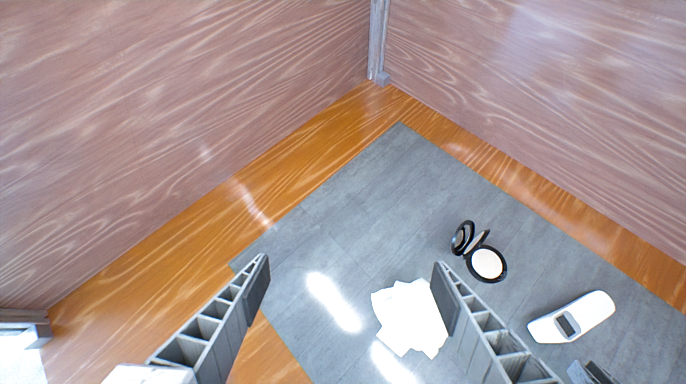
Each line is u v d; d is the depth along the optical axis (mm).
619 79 342
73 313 441
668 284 415
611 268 431
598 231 464
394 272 448
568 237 461
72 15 252
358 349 395
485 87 493
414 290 391
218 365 90
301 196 531
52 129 298
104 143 347
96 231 420
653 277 422
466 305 106
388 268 451
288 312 425
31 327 408
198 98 401
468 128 588
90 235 417
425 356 386
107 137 345
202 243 492
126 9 278
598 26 324
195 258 479
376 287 437
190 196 519
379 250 468
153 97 354
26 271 379
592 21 325
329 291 438
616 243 452
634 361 368
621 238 456
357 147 585
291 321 419
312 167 564
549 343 385
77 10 253
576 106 400
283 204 524
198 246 490
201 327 99
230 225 507
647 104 337
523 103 459
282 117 562
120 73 311
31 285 398
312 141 600
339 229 491
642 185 401
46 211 348
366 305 425
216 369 89
